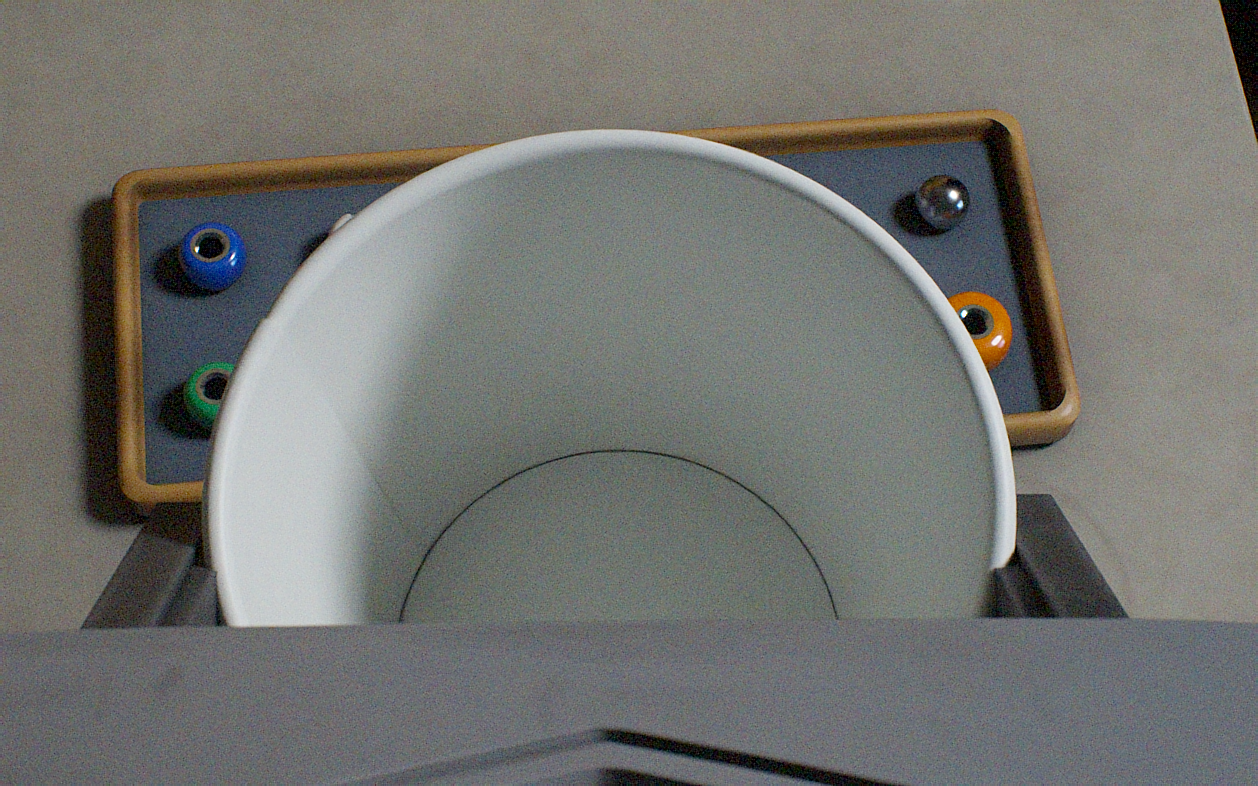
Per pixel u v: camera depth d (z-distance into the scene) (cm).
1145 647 13.6
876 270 20.5
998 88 55.9
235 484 19.8
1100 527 51.1
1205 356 53.0
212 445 19.8
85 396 51.3
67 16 55.5
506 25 56.0
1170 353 53.0
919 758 11.9
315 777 11.7
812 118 55.2
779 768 11.9
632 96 55.3
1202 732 12.3
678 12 56.4
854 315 21.3
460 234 21.2
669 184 21.0
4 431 50.8
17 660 13.5
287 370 20.5
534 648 13.5
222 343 51.4
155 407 50.7
